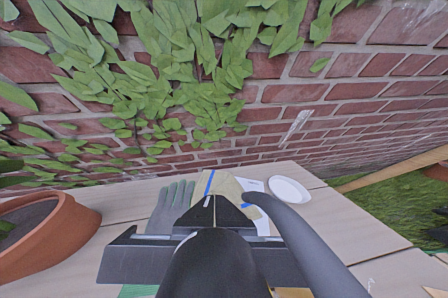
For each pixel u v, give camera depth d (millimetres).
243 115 301
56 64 165
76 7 130
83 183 424
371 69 258
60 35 143
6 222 144
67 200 174
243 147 425
